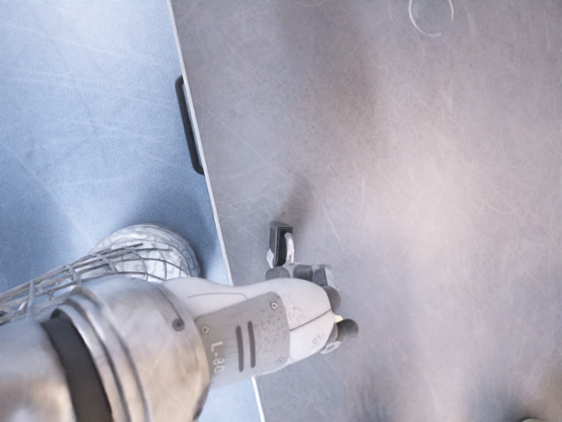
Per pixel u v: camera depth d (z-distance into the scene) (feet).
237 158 1.002
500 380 1.243
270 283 0.436
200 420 3.867
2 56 3.226
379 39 1.057
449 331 1.184
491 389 1.238
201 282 0.388
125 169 3.522
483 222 1.177
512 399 1.261
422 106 1.101
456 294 1.178
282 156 1.027
